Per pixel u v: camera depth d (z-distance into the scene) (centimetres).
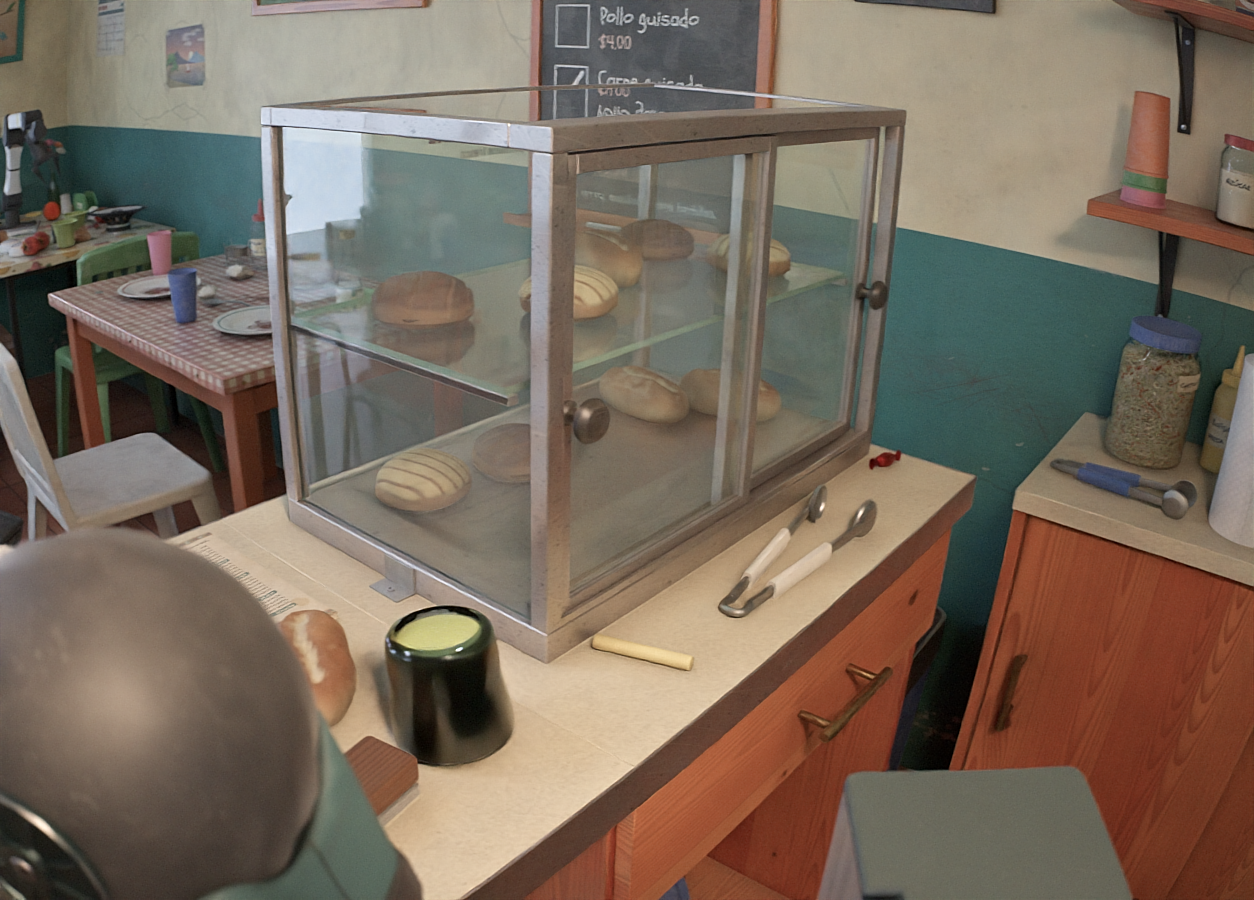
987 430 170.4
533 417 73.1
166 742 17.1
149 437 241.3
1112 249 147.2
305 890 20.2
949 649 186.6
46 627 17.2
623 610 86.9
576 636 82.3
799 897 150.7
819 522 105.3
